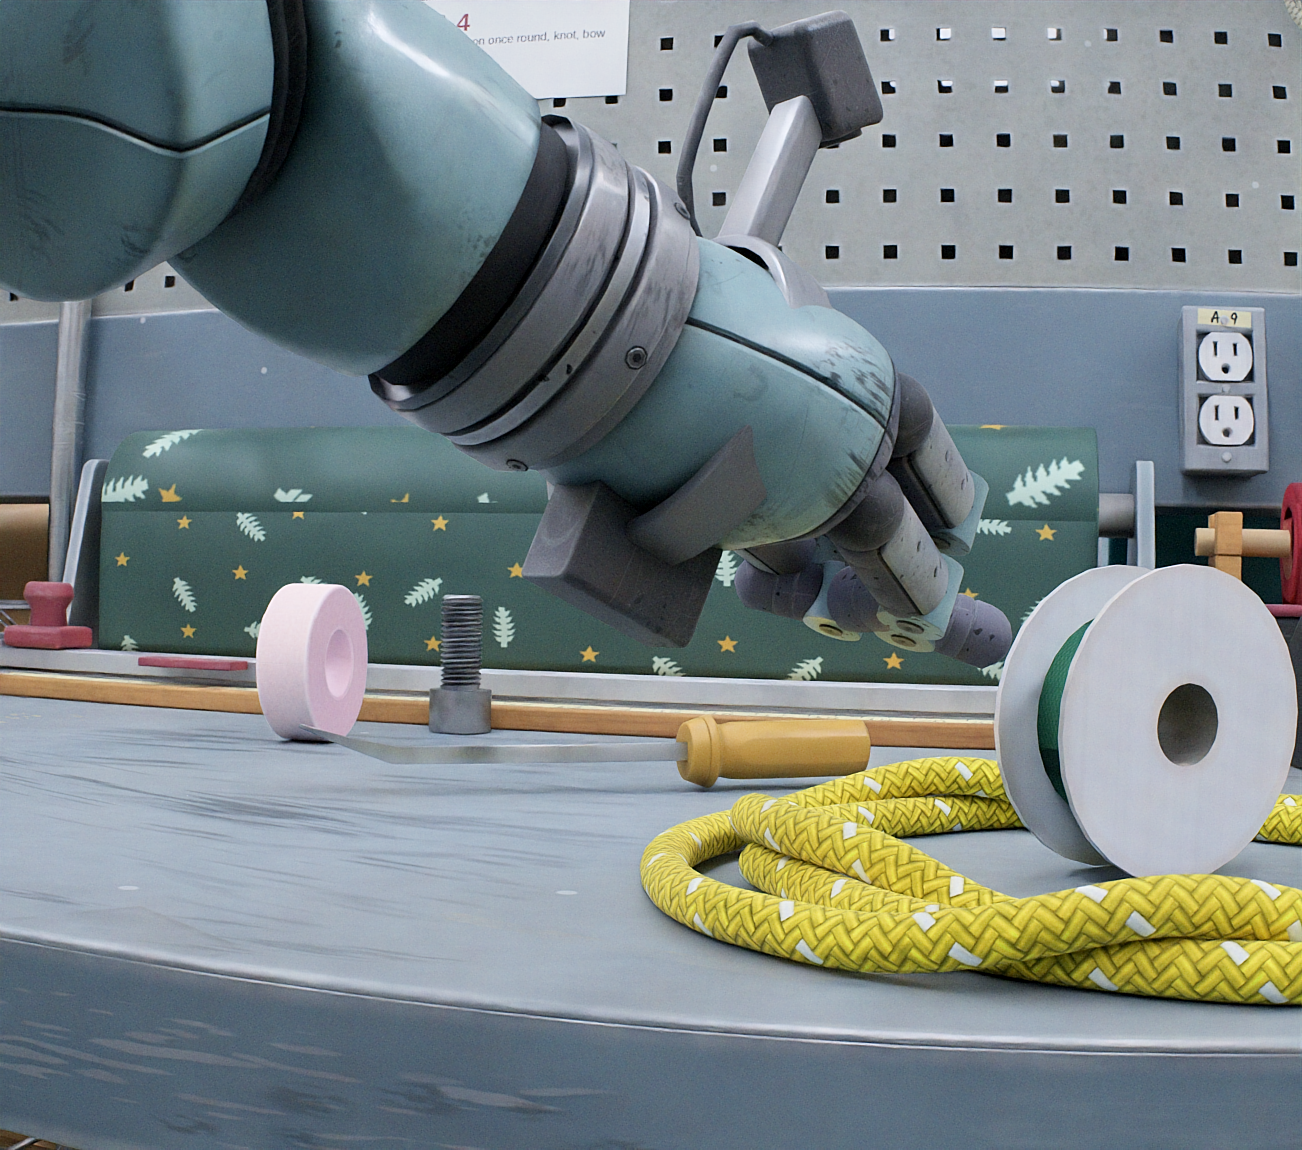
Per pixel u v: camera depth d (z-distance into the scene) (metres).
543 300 0.242
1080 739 0.357
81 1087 0.282
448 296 0.237
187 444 0.962
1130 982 0.258
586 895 0.356
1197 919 0.252
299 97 0.221
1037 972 0.269
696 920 0.310
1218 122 0.937
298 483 0.924
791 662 0.846
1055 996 0.263
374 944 0.298
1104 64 0.956
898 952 0.270
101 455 1.136
